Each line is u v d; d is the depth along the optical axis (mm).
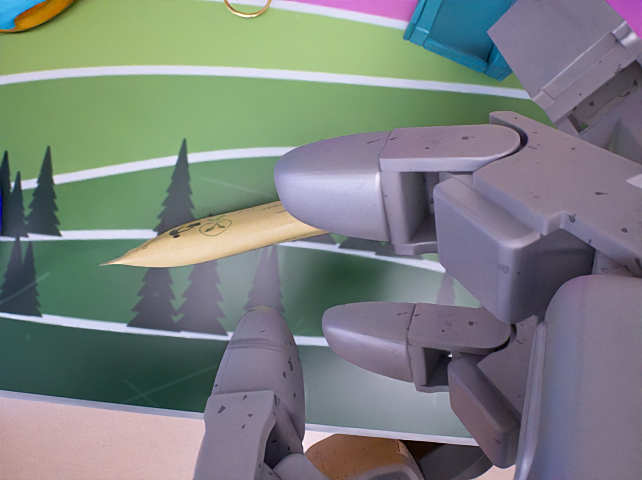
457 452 429
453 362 124
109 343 234
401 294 235
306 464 80
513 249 73
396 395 237
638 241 62
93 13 227
